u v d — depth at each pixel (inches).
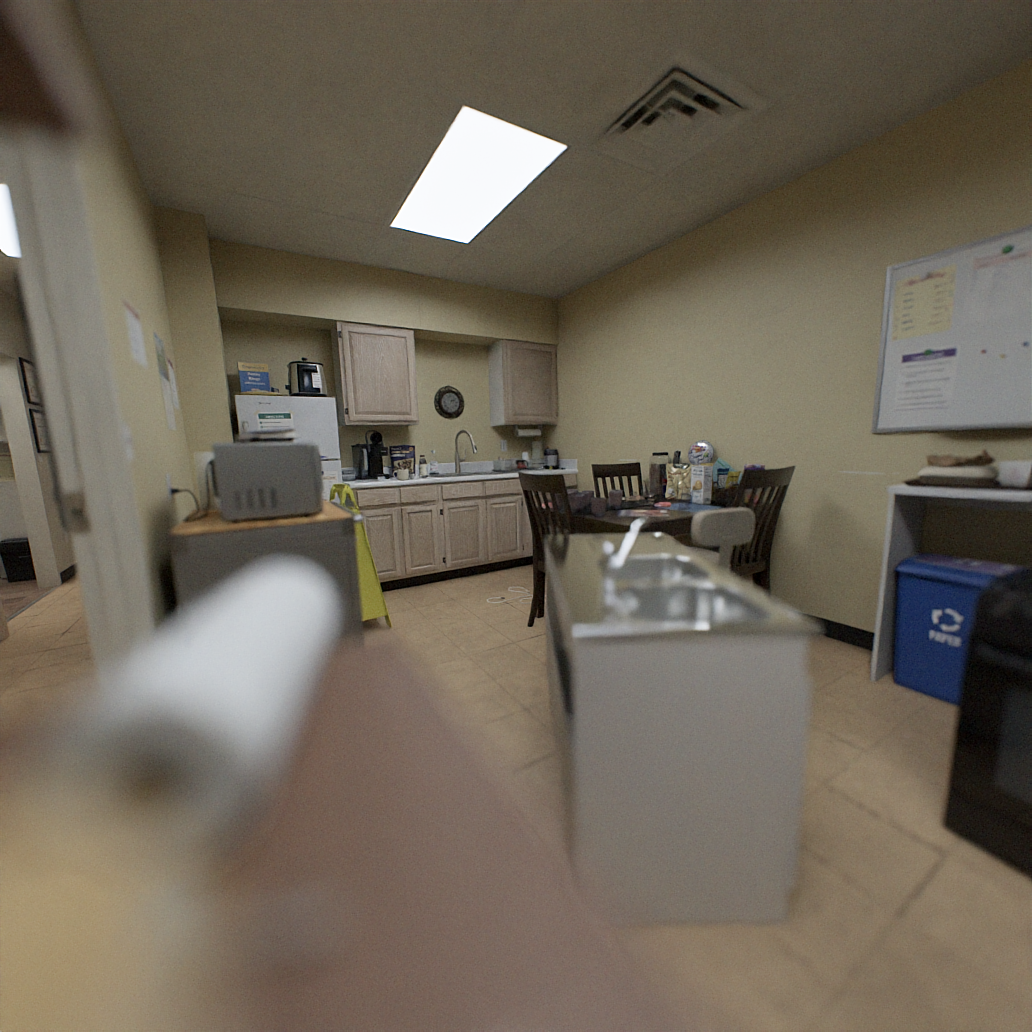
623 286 144.69
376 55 65.11
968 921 41.95
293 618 16.33
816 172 95.16
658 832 40.81
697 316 122.84
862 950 39.79
